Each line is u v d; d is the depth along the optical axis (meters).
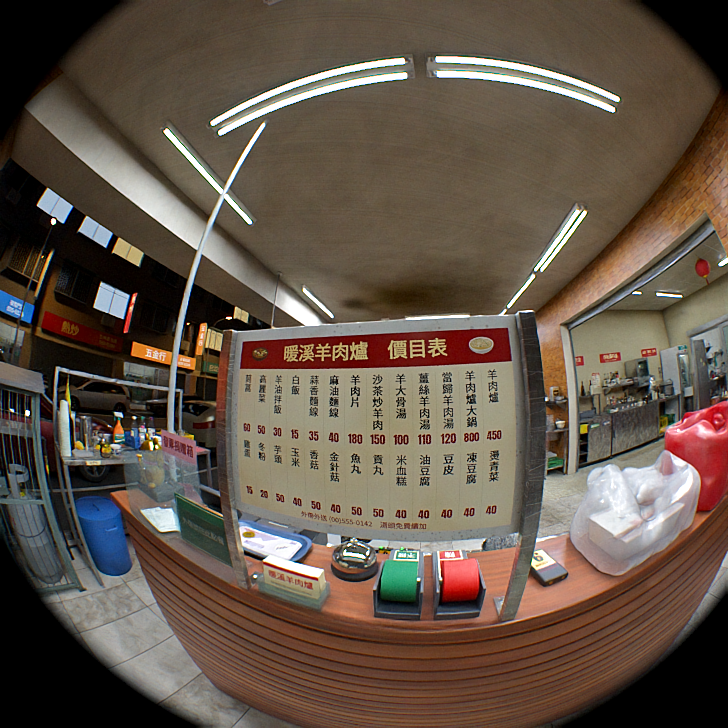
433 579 0.247
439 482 0.215
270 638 0.173
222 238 1.914
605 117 0.629
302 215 1.896
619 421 2.776
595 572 0.148
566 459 2.845
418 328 0.259
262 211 1.777
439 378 0.242
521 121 0.925
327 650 0.162
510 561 0.264
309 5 0.305
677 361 2.609
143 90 0.386
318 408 0.255
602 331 3.732
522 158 1.209
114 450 0.824
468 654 0.131
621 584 0.095
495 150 1.198
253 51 0.495
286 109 0.919
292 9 0.308
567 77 0.486
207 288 2.312
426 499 0.213
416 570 0.212
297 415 0.257
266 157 1.247
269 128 1.026
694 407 2.143
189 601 0.201
